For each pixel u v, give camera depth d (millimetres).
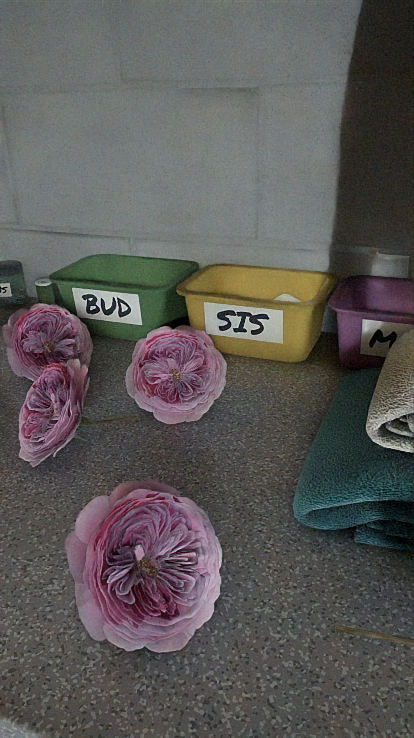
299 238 804
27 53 847
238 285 848
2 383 727
